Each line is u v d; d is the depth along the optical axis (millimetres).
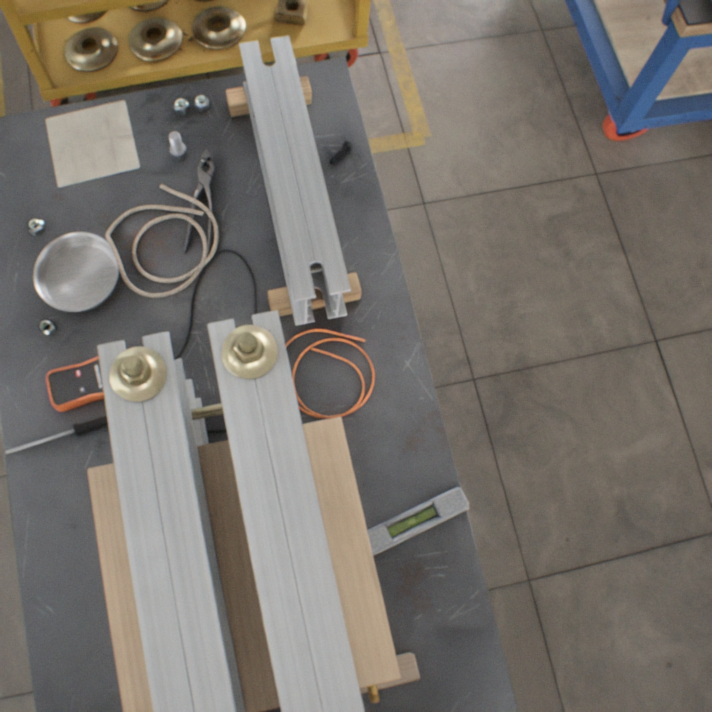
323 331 1420
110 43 2062
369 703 1237
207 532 1048
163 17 2107
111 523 1052
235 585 1035
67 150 1507
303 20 2096
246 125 1541
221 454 1086
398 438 1368
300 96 1380
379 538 1270
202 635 902
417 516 1303
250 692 996
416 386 1397
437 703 1241
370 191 1508
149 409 978
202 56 2073
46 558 1282
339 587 1040
